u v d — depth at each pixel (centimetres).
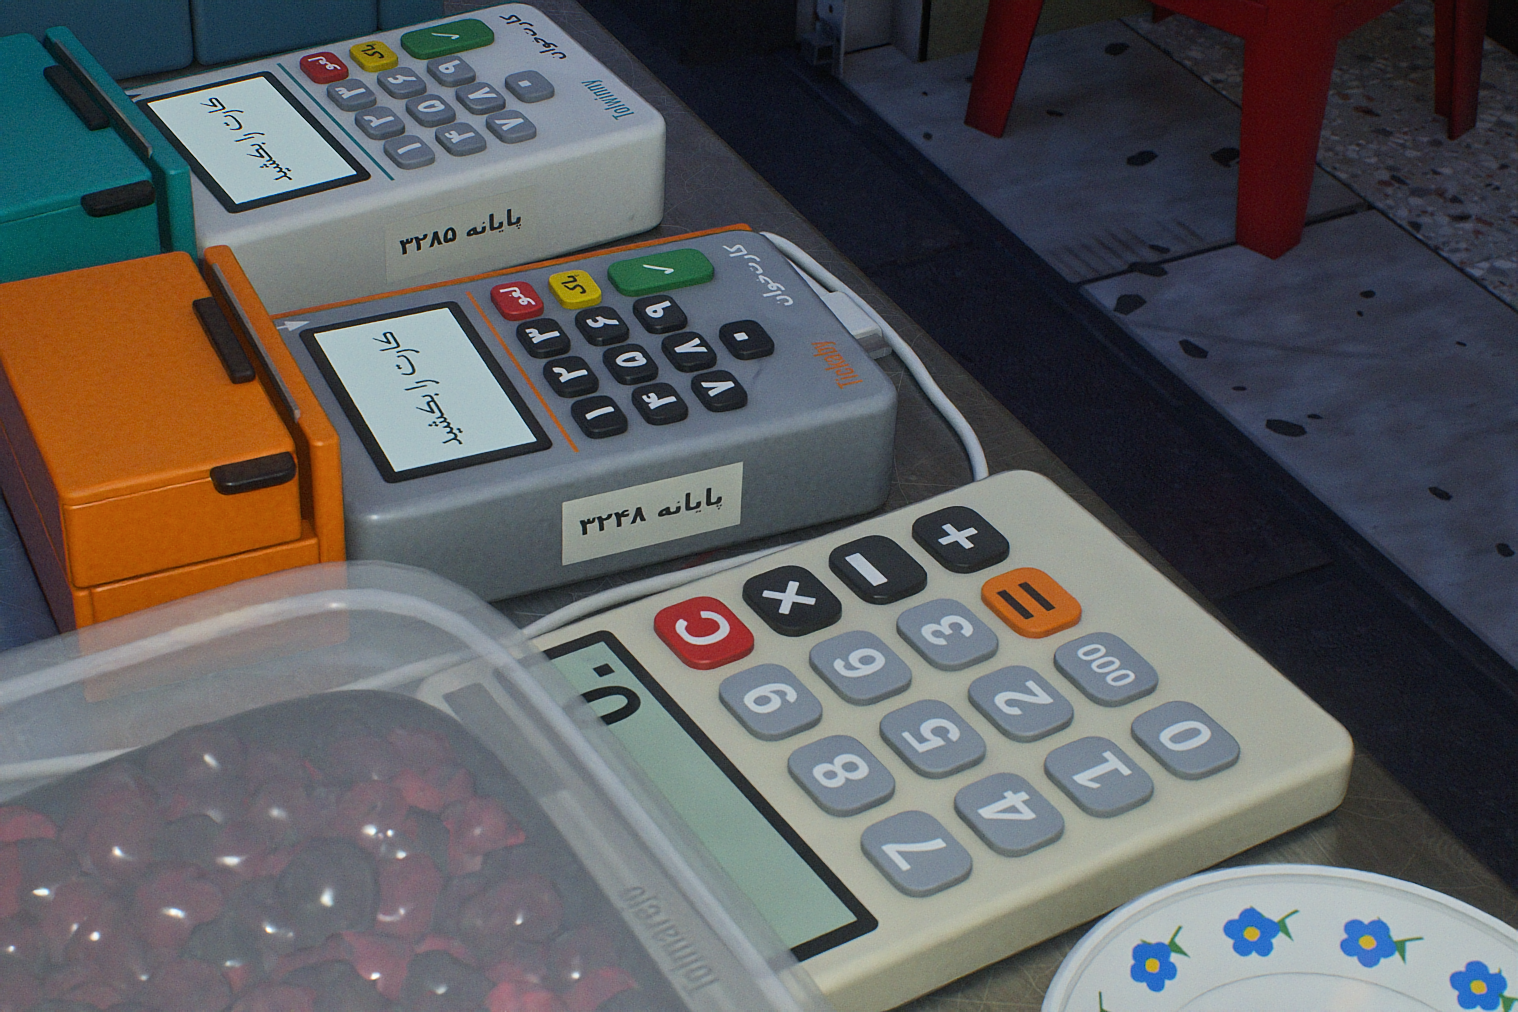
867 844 50.7
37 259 62.0
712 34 266.0
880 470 61.0
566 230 69.3
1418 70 272.2
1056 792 52.3
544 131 68.8
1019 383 226.0
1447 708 195.5
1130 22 278.0
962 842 51.2
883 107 262.1
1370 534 211.4
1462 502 215.0
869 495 61.3
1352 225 248.0
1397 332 234.1
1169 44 274.4
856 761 52.5
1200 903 49.6
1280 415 223.5
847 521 61.5
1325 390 226.6
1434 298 238.7
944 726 53.4
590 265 63.9
